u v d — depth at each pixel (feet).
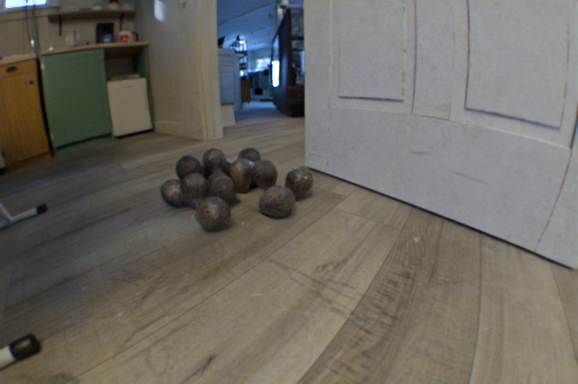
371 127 1.923
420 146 1.608
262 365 0.694
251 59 28.772
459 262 1.135
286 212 1.635
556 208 0.865
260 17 15.181
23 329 0.538
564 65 0.651
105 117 5.279
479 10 0.951
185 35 4.202
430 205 1.649
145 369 0.607
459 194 1.436
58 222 1.520
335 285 1.085
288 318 0.906
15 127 3.179
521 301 0.756
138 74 6.064
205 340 0.780
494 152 1.170
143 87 5.918
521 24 0.776
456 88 1.294
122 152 4.135
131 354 0.652
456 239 1.347
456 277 1.030
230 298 1.007
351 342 0.777
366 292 1.025
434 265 1.146
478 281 0.967
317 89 2.297
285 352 0.749
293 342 0.792
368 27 1.649
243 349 0.756
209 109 4.518
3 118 2.846
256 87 27.781
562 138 0.791
